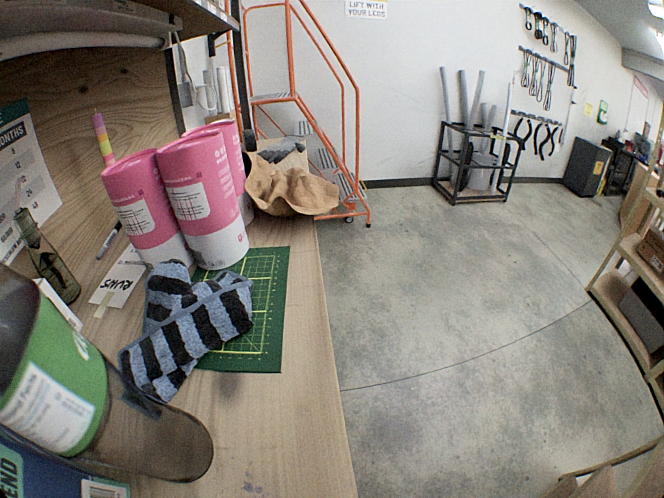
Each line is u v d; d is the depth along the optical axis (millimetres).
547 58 1571
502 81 1867
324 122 2014
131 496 70
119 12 162
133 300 253
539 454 513
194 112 888
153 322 208
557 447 499
